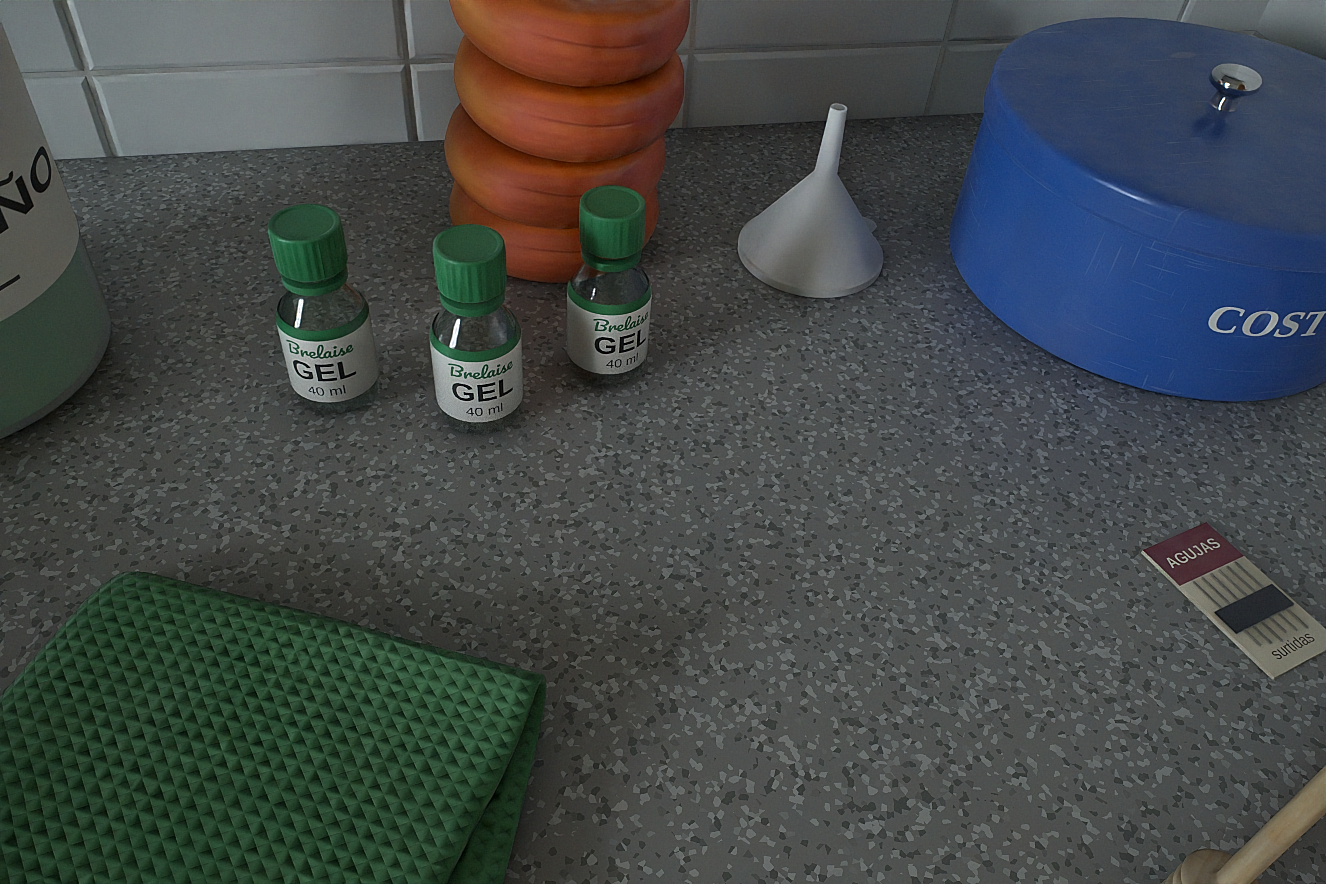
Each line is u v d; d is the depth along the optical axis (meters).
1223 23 0.631
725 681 0.334
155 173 0.522
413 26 0.523
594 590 0.356
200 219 0.496
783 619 0.353
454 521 0.373
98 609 0.322
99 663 0.309
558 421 0.414
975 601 0.364
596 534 0.374
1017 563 0.378
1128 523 0.396
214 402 0.408
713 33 0.561
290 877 0.269
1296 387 0.452
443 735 0.299
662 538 0.375
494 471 0.392
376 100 0.545
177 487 0.376
